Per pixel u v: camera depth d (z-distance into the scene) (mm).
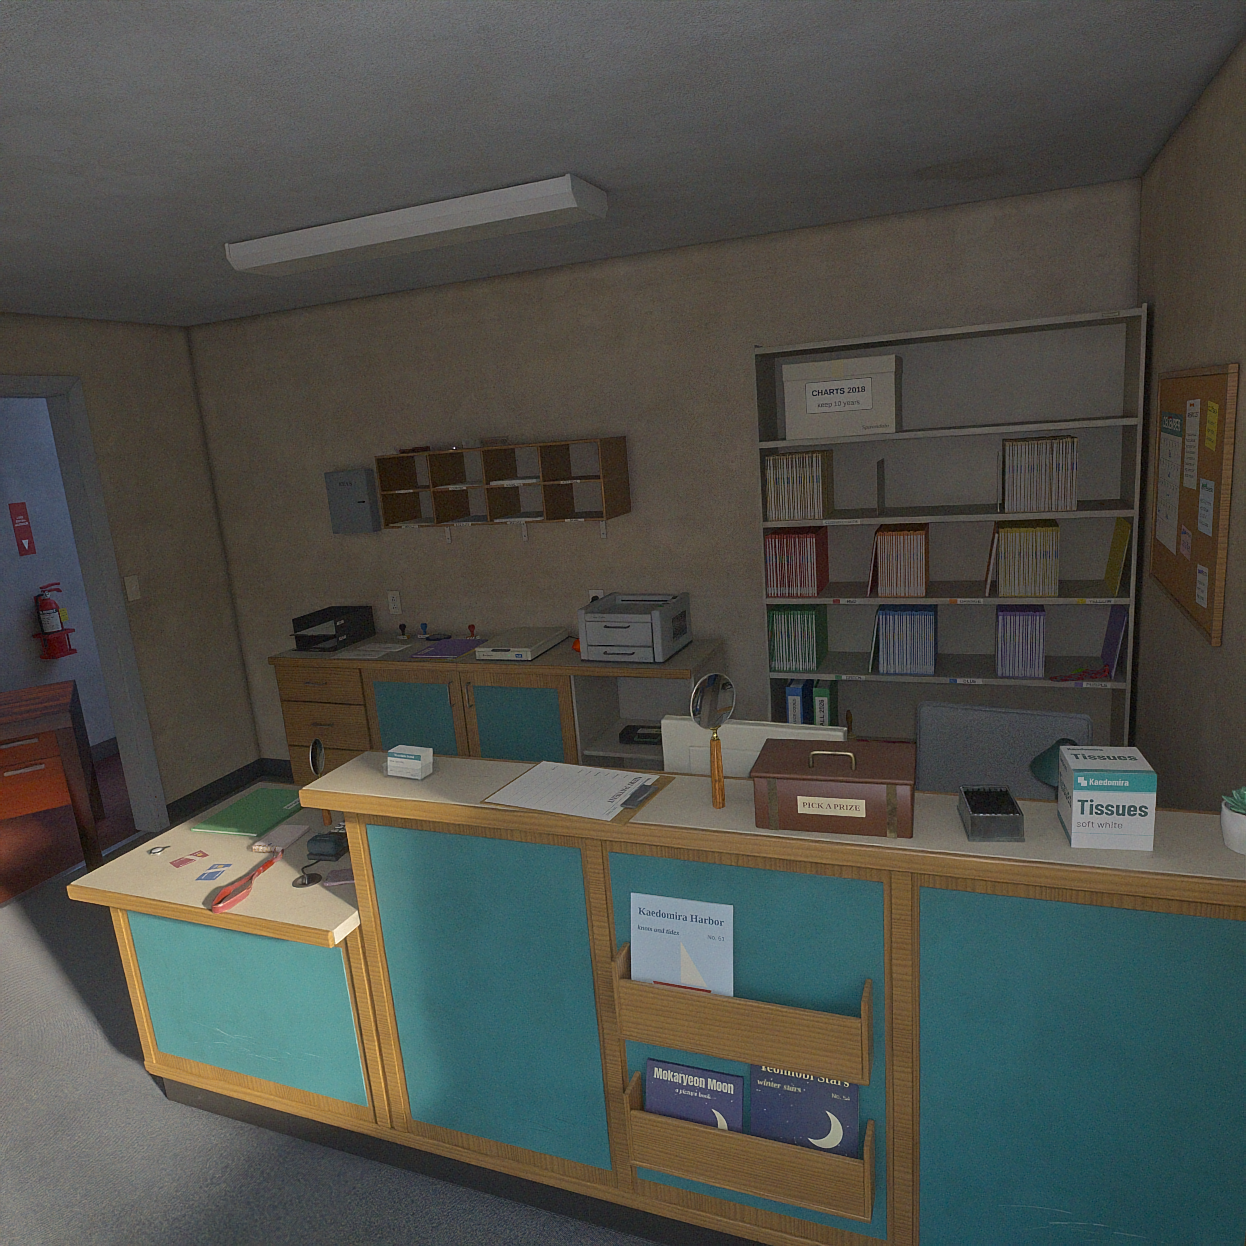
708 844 1543
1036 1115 1542
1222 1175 1446
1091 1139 1515
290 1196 2161
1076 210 3012
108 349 4122
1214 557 1926
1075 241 3034
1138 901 1400
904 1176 1663
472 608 4278
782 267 3405
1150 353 2765
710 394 3619
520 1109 1989
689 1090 1777
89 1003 3010
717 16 1510
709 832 1539
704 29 1557
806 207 3004
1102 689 3306
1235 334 1825
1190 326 2226
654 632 3473
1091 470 3154
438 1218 2069
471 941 1927
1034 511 2981
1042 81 1945
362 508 4293
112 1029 2861
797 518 3261
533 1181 2060
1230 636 1853
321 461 4407
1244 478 1760
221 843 2440
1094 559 3216
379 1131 2175
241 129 1851
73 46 1415
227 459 4625
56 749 3867
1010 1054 1534
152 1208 2153
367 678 4007
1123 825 1355
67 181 2081
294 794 2726
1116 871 1305
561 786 1777
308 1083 2239
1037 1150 1556
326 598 4593
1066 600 2980
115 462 4164
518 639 3867
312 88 1672
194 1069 2408
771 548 3326
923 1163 1645
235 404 4523
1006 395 3199
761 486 3279
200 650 4633
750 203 2885
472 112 1870
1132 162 2715
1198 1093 1430
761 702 3844
